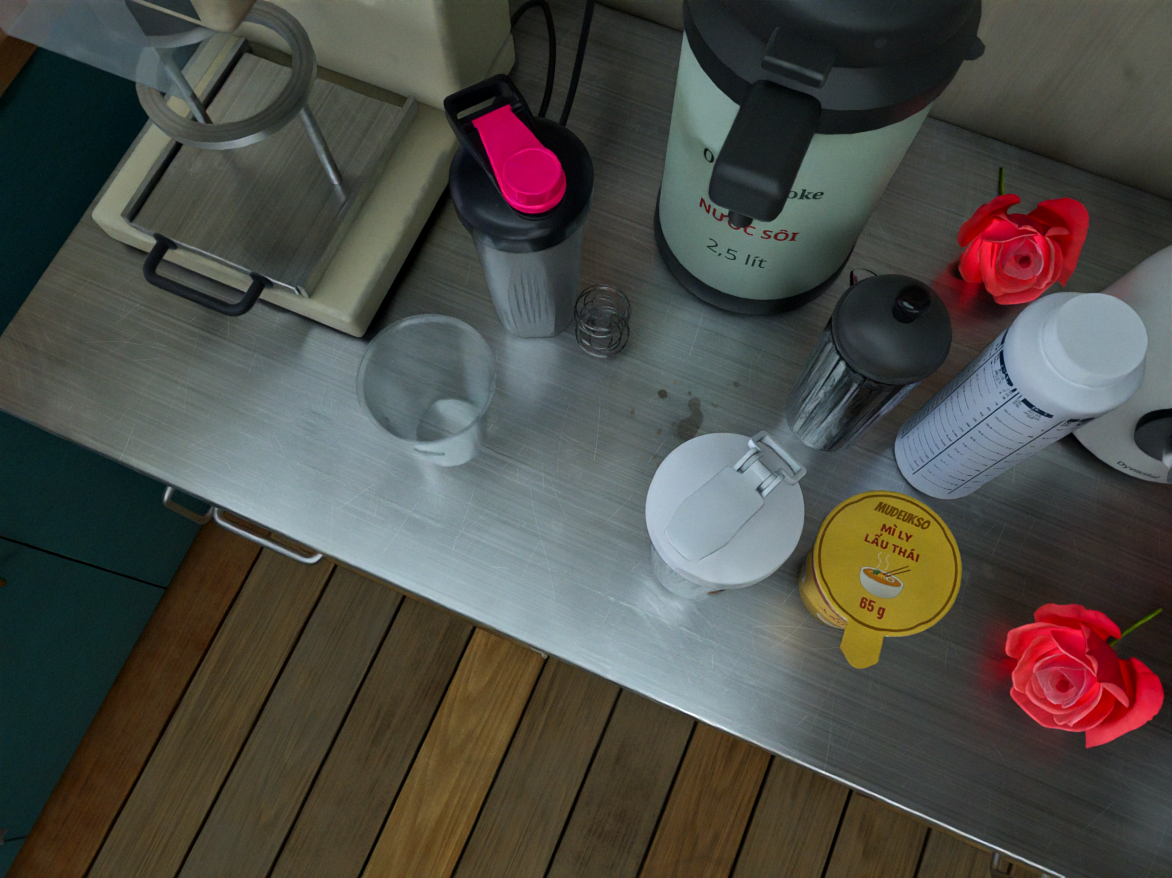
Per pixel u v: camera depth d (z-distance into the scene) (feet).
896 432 2.363
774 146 1.578
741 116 1.605
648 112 2.674
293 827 4.801
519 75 2.718
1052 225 2.376
